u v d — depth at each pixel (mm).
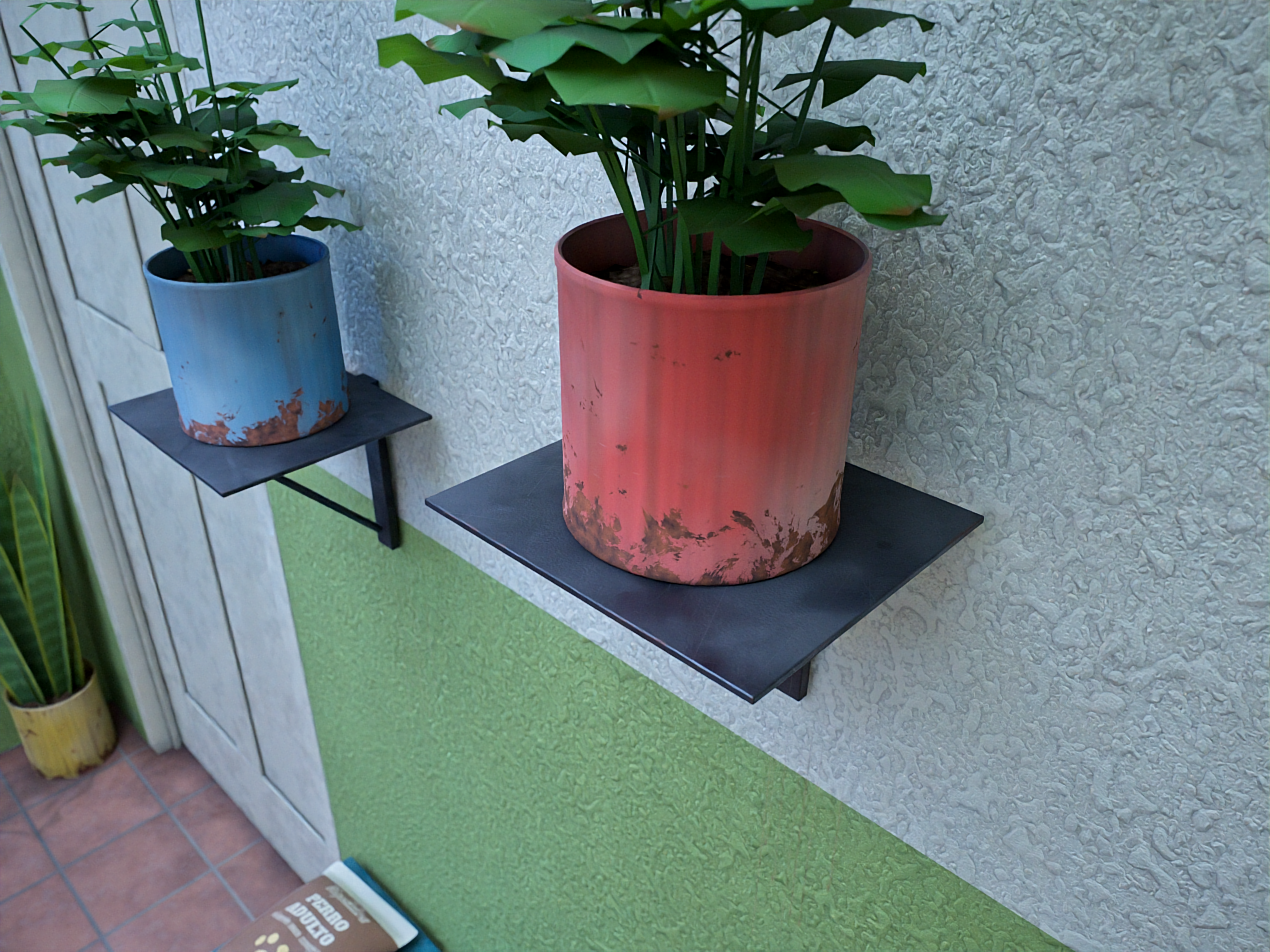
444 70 331
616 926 895
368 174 753
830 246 436
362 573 1020
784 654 375
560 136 355
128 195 1269
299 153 635
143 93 1129
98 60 539
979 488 474
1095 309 407
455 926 1187
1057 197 402
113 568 1882
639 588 412
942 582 509
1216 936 468
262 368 711
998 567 482
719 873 747
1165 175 372
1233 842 446
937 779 559
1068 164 395
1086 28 373
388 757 1149
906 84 430
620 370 379
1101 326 408
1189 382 391
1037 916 542
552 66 276
